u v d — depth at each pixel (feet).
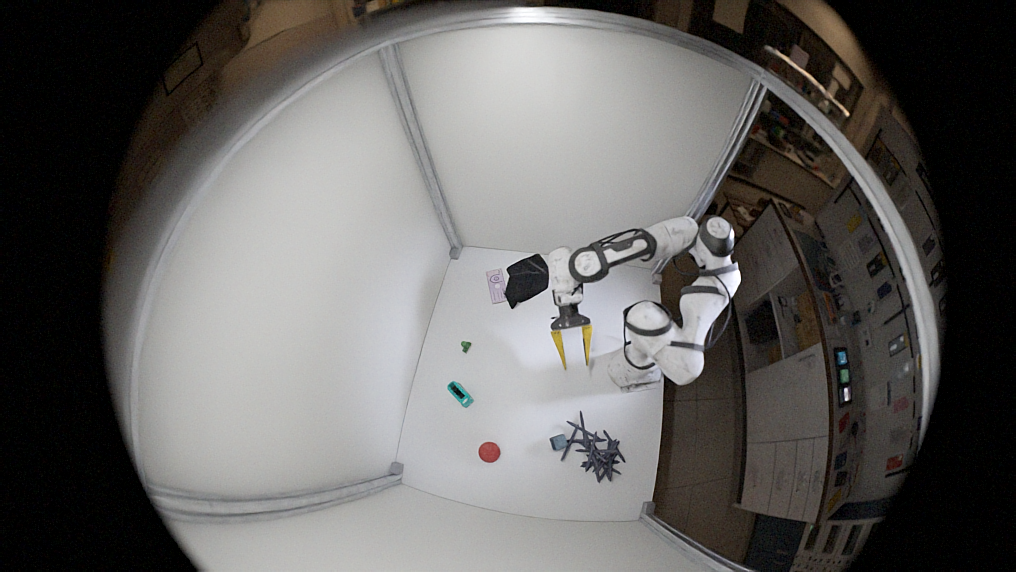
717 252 1.813
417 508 1.858
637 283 3.502
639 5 4.309
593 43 1.240
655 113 1.637
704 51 0.935
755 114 1.164
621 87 1.520
